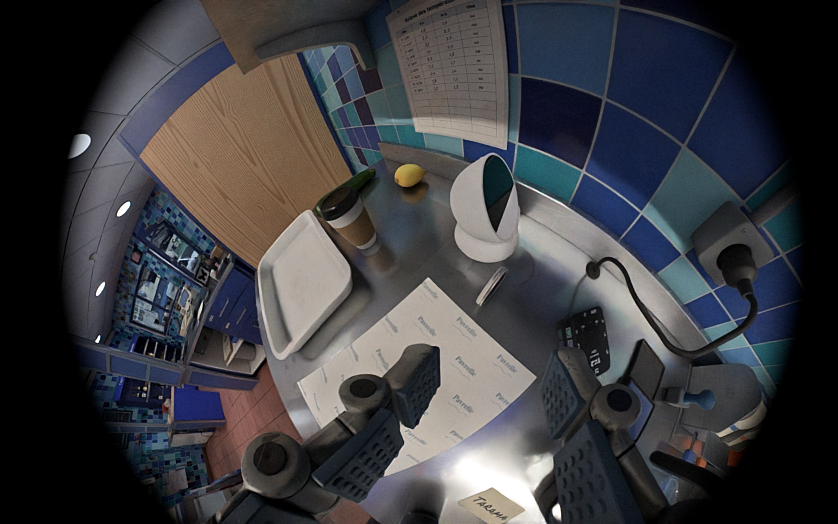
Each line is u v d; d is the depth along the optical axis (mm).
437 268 242
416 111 273
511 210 203
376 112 357
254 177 452
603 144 99
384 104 313
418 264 251
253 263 625
